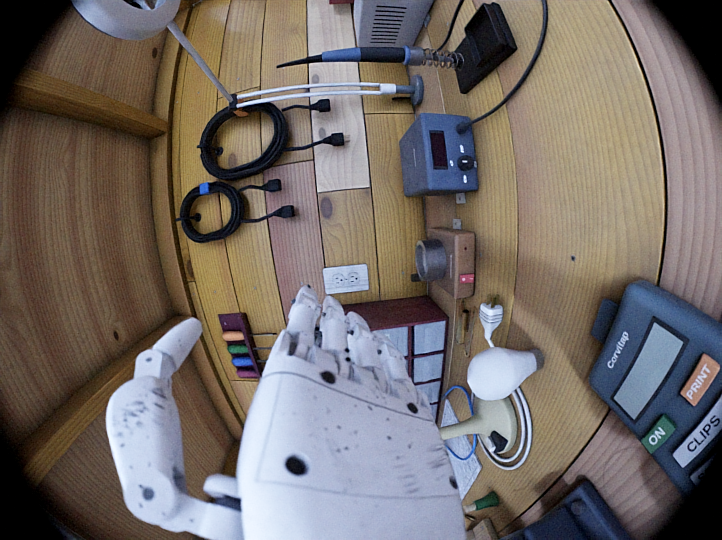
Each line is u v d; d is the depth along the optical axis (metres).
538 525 0.085
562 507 0.090
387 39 0.364
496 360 0.193
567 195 0.152
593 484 0.082
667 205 0.056
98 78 0.180
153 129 0.396
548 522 0.082
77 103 0.136
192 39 0.375
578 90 0.098
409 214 0.578
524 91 0.161
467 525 0.297
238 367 0.655
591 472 0.091
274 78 0.460
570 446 0.131
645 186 0.071
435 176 0.300
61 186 0.182
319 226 0.572
